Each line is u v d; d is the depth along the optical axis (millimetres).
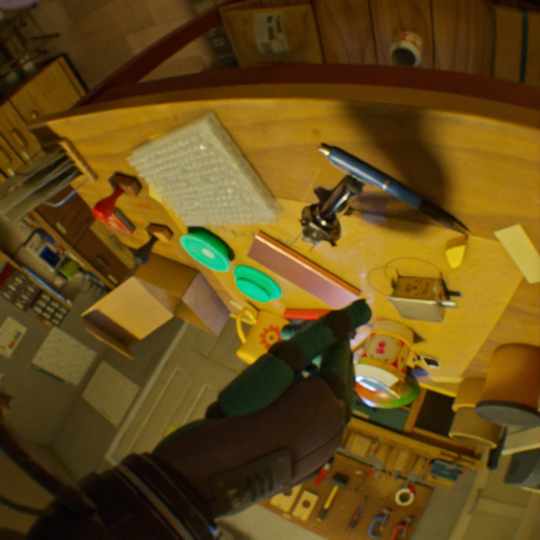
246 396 150
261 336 639
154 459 127
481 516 1445
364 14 590
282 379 158
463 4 460
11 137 1372
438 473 1314
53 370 2501
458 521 1480
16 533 79
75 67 1603
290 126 252
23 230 2063
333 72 327
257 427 140
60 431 2595
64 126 427
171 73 1379
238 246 481
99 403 2679
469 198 220
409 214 267
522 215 202
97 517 90
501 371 325
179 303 862
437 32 543
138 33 1231
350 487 1807
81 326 2707
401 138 211
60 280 2421
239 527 1830
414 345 473
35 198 476
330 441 158
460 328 369
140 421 2488
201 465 127
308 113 233
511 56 457
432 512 1566
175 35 656
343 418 163
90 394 2758
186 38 686
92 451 2409
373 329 453
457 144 191
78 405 2720
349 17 612
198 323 820
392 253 322
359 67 321
